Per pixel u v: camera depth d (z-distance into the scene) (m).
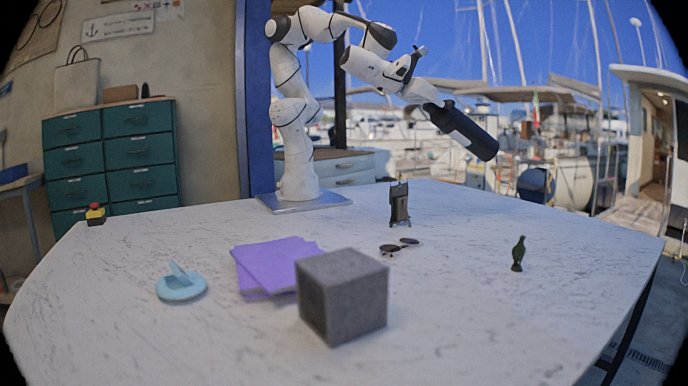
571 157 5.302
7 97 1.248
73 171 1.477
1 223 1.405
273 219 1.062
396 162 8.659
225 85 2.156
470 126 0.960
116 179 1.626
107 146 1.562
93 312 0.463
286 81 1.168
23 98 1.376
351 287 0.425
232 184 2.331
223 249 0.800
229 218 1.079
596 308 0.447
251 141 1.945
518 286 0.567
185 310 0.512
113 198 1.635
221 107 2.178
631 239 0.730
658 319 1.193
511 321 0.460
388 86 0.898
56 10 1.306
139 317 0.473
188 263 0.709
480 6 12.594
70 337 0.375
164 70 1.926
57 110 1.424
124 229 0.954
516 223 0.951
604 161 5.923
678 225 2.570
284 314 0.516
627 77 3.764
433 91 0.852
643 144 4.761
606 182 4.129
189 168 2.158
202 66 2.047
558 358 0.353
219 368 0.377
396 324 0.483
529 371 0.343
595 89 8.443
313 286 0.440
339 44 2.967
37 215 1.621
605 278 0.543
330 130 3.492
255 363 0.393
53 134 1.361
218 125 2.196
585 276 0.568
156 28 1.820
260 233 0.924
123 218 1.088
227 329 0.467
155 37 1.834
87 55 1.516
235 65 1.813
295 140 1.195
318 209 1.177
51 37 1.372
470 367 0.371
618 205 3.805
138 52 1.803
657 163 5.687
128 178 1.662
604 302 0.459
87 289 0.541
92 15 1.536
